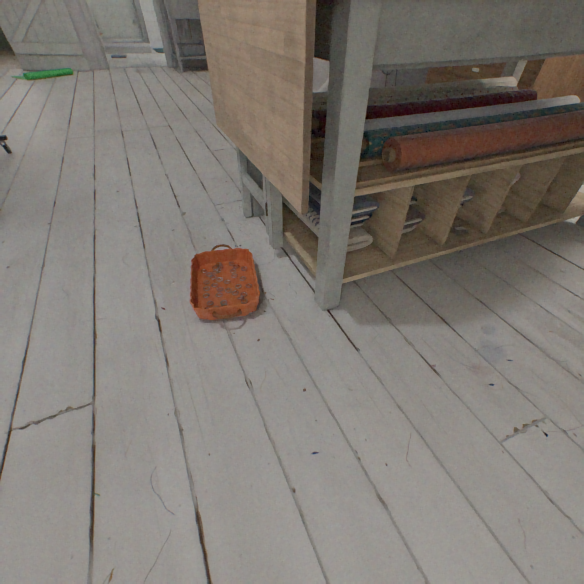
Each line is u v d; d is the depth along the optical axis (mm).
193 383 976
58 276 1333
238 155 1485
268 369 1019
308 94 666
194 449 833
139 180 2039
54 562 669
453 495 766
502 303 1260
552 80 2208
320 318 1185
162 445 839
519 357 1069
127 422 883
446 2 704
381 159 1063
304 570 661
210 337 1110
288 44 660
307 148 741
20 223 1631
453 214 1219
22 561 671
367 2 630
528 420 907
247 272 1354
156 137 2662
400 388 976
